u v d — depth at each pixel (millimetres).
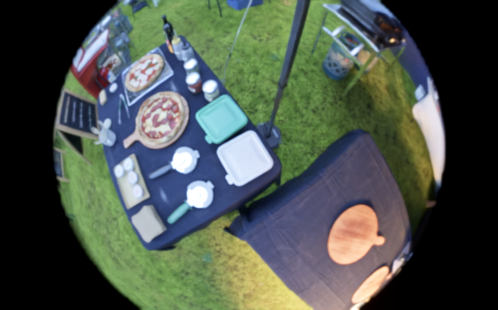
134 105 841
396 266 531
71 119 918
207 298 1134
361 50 1552
